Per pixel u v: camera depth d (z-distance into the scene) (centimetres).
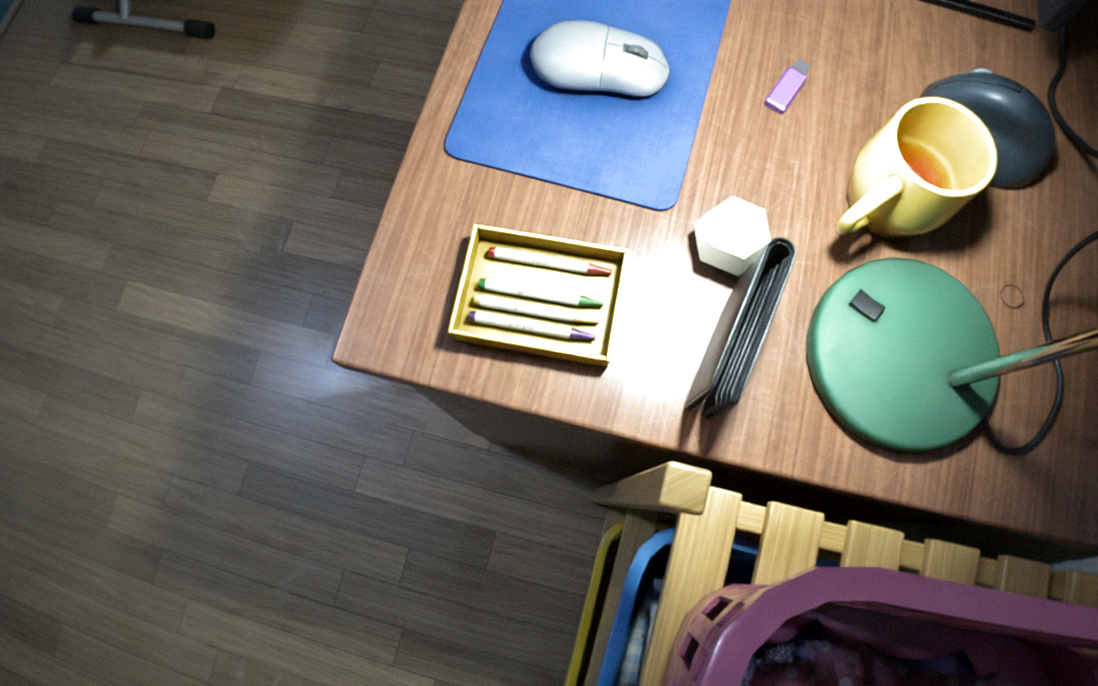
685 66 52.5
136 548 114.8
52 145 136.6
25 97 140.3
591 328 47.2
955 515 44.0
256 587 113.2
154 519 116.2
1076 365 46.4
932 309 45.0
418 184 50.5
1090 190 50.1
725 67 52.9
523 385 46.5
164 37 143.3
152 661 109.8
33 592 112.5
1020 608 21.0
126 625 111.3
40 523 115.8
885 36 53.8
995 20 54.0
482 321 46.6
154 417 121.0
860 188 45.7
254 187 132.8
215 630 111.3
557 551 114.7
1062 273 48.3
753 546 54.1
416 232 49.5
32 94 140.5
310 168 133.7
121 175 134.2
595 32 49.2
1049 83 52.8
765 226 45.0
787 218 49.5
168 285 127.7
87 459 119.0
